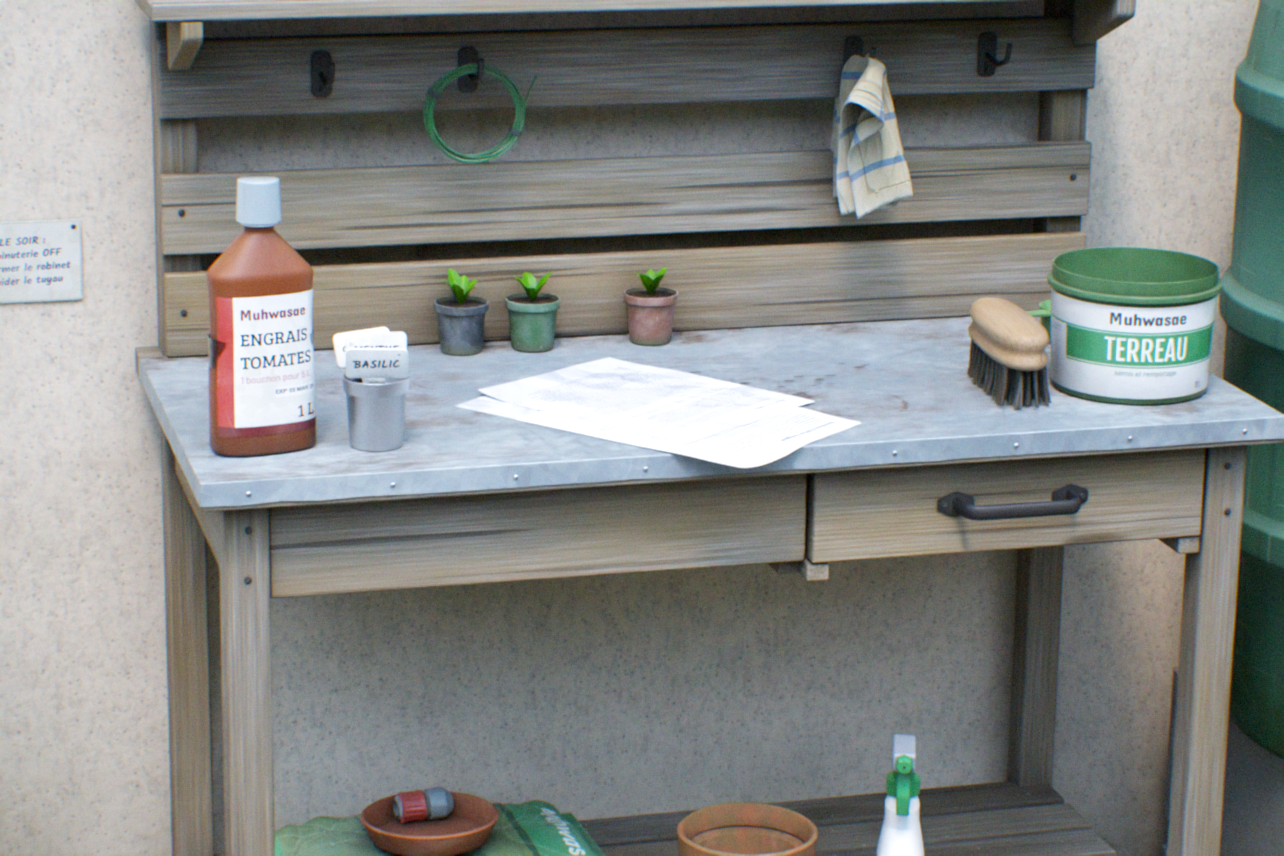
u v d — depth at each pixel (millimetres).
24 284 3497
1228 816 3798
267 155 3533
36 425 3545
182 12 3259
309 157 3546
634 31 3517
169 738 3646
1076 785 4014
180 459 3162
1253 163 3517
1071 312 3350
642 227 3579
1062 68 3662
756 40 3557
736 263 3620
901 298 3685
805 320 3660
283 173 3456
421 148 3577
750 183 3599
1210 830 3459
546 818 3604
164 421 3278
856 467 3203
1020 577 3872
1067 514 3270
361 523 3123
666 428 3226
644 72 3533
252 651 3118
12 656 3607
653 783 3859
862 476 3240
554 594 3761
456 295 3502
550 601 3762
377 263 3522
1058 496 3302
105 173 3492
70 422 3554
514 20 3567
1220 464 3345
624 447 3166
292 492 3053
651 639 3809
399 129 3565
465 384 3390
